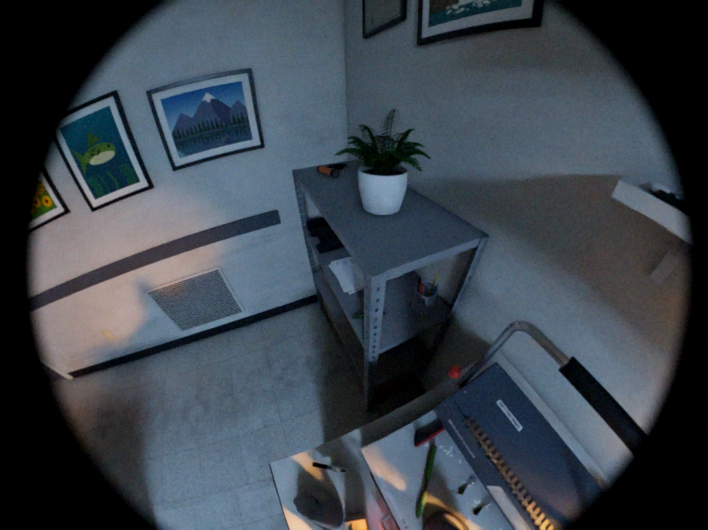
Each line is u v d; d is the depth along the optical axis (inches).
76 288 33.14
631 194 4.54
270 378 55.08
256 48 28.03
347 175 36.97
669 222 3.58
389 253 19.43
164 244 41.07
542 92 11.57
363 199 24.55
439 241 20.84
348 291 34.91
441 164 25.02
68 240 28.09
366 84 32.61
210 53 25.22
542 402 18.51
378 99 31.39
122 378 48.46
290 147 43.07
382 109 31.53
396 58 23.82
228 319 63.91
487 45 13.29
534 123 13.31
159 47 20.46
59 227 25.71
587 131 9.98
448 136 22.29
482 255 23.72
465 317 29.46
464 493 11.94
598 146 9.71
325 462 16.16
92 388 43.21
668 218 3.58
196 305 55.11
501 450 11.53
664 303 7.80
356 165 42.18
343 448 17.19
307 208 54.17
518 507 8.47
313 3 25.99
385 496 12.39
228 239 49.19
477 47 14.17
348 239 21.23
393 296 34.10
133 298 44.00
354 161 44.86
